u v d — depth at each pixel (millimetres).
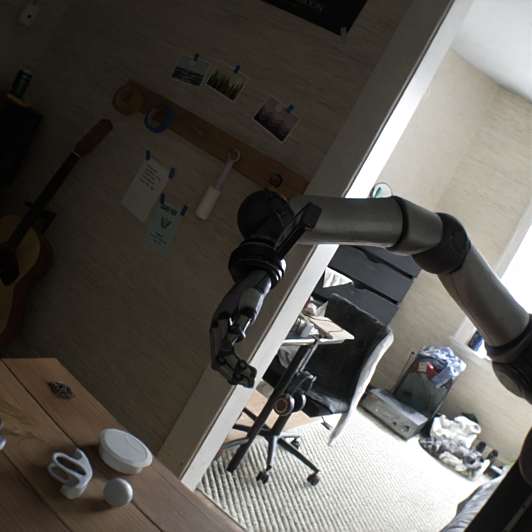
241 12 2183
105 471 937
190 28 2278
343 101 1972
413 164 5122
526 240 4939
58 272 2444
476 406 4935
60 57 2590
